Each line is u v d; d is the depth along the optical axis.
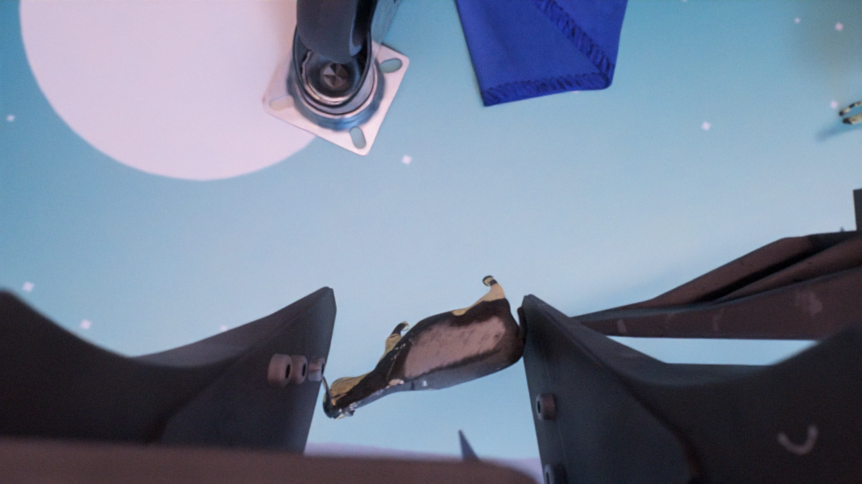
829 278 0.106
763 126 0.306
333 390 0.142
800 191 0.307
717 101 0.303
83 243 0.262
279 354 0.100
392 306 0.277
